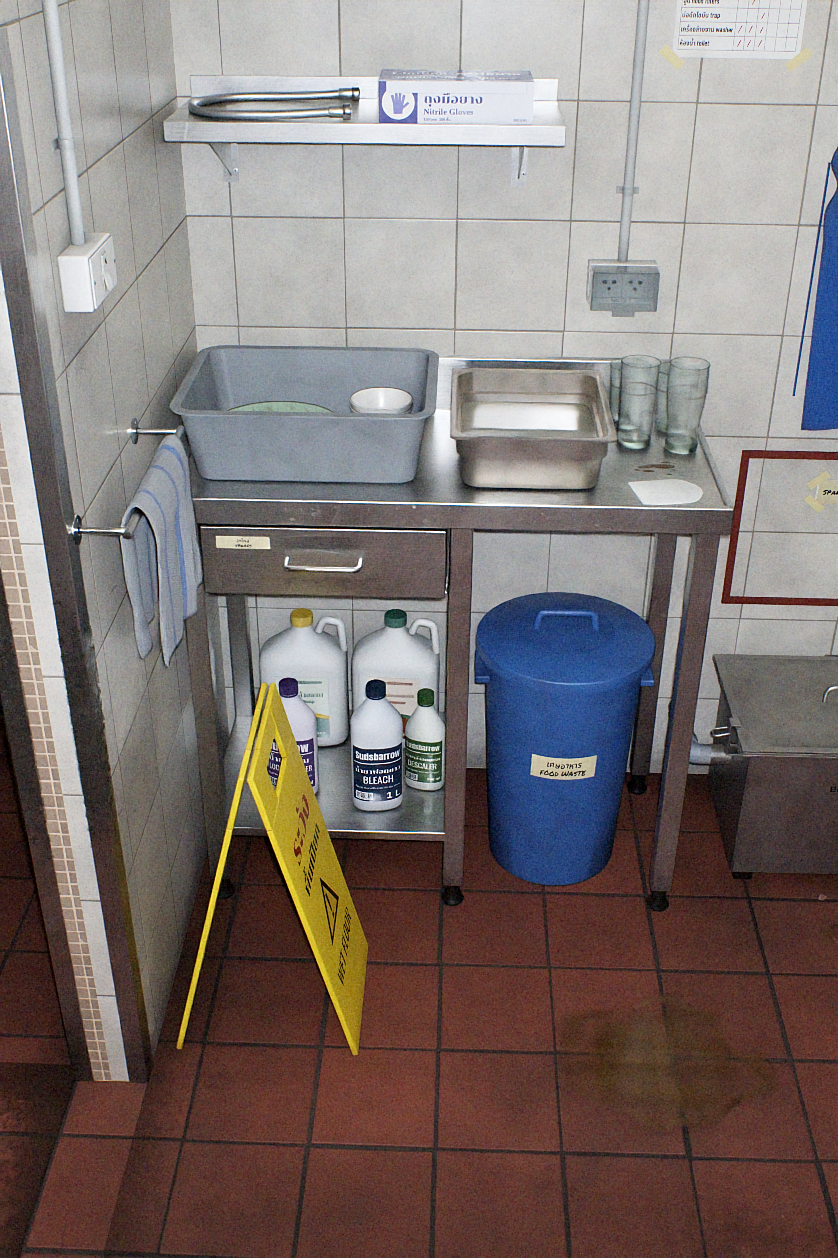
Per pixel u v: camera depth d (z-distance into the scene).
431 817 2.474
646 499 2.094
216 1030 2.254
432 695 2.452
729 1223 1.936
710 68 2.153
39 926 2.469
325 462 2.121
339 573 2.138
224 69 2.182
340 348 2.334
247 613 2.653
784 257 2.307
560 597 2.534
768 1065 2.193
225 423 2.082
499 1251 1.897
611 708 2.357
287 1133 2.072
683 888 2.570
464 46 2.150
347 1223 1.935
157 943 2.211
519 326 2.389
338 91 2.158
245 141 2.010
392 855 2.651
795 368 2.410
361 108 2.109
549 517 2.076
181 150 2.252
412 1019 2.278
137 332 1.978
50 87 1.531
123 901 1.965
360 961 2.343
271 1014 2.286
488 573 2.654
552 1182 1.997
